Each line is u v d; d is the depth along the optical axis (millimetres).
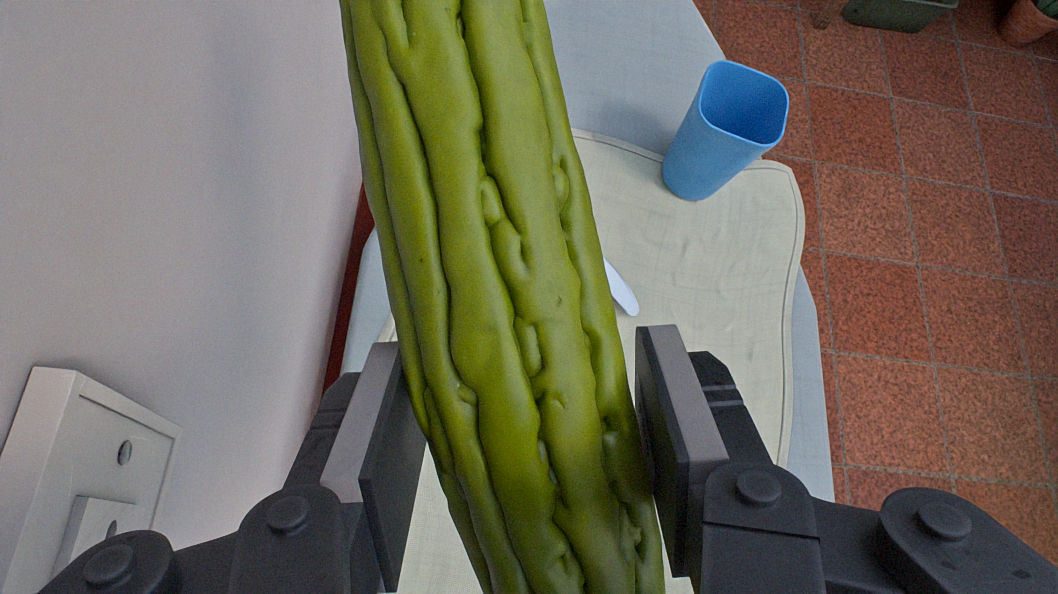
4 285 123
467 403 101
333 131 424
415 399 107
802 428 491
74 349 150
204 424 247
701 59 603
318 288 443
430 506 425
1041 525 1467
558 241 99
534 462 98
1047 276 1722
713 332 505
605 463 104
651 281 512
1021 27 1949
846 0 1793
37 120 127
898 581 72
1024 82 1970
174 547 232
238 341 276
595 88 570
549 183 99
